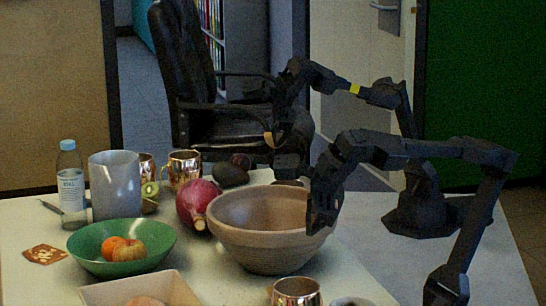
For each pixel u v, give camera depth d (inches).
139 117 230.43
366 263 88.40
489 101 167.49
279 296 64.17
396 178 145.97
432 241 93.03
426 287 71.21
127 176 81.69
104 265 72.56
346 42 158.78
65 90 167.94
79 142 171.60
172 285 71.38
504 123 169.83
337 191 64.85
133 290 70.50
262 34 234.92
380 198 104.86
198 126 150.45
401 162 62.81
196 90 141.01
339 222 98.33
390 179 148.16
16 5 161.00
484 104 167.38
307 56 179.37
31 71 165.16
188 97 139.60
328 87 81.96
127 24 333.83
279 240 71.67
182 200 84.03
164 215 88.88
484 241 92.75
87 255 77.96
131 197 82.52
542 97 170.51
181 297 69.35
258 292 72.85
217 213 78.70
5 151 168.12
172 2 139.79
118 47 315.65
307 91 181.58
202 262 78.44
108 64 168.59
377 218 99.17
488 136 169.67
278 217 81.40
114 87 170.20
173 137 141.55
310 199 65.82
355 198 105.03
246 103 239.72
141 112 234.89
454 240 93.15
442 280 70.15
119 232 80.66
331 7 163.39
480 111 167.57
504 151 66.65
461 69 163.84
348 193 106.61
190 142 142.30
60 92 167.79
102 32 166.63
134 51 308.59
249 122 152.94
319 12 169.15
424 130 165.42
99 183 81.63
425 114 164.48
